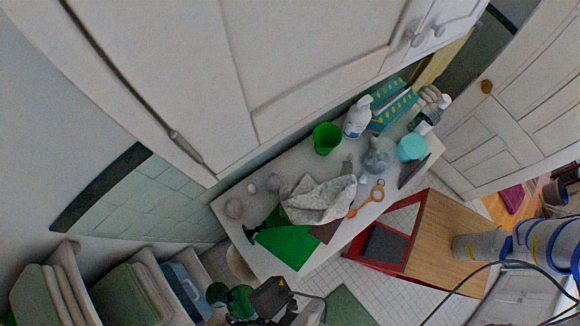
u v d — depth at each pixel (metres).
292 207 0.620
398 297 1.303
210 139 0.160
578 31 0.213
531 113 0.647
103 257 0.485
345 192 0.640
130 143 0.293
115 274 0.469
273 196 0.665
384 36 0.195
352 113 0.621
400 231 1.329
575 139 0.476
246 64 0.127
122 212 0.401
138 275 0.528
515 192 1.522
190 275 0.944
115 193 0.341
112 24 0.050
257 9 0.095
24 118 0.114
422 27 0.210
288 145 0.752
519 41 0.487
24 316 0.130
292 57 0.148
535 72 0.511
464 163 1.263
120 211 0.393
